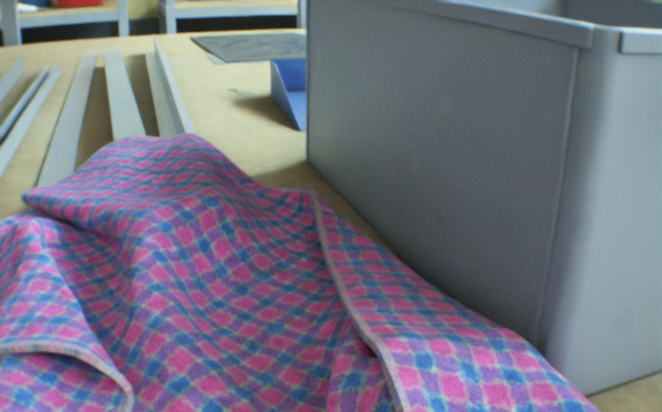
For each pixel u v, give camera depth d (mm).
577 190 244
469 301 337
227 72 1089
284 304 362
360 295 324
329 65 526
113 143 558
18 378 265
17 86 999
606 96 227
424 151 373
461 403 233
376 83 432
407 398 221
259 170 596
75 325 298
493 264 310
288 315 350
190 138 536
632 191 247
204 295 360
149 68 1123
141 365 289
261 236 423
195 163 472
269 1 2860
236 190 470
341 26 488
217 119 778
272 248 419
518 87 275
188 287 354
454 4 316
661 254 267
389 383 228
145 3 3268
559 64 245
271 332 333
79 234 443
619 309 269
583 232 247
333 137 535
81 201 438
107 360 285
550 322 268
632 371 289
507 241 296
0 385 258
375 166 450
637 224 255
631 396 285
